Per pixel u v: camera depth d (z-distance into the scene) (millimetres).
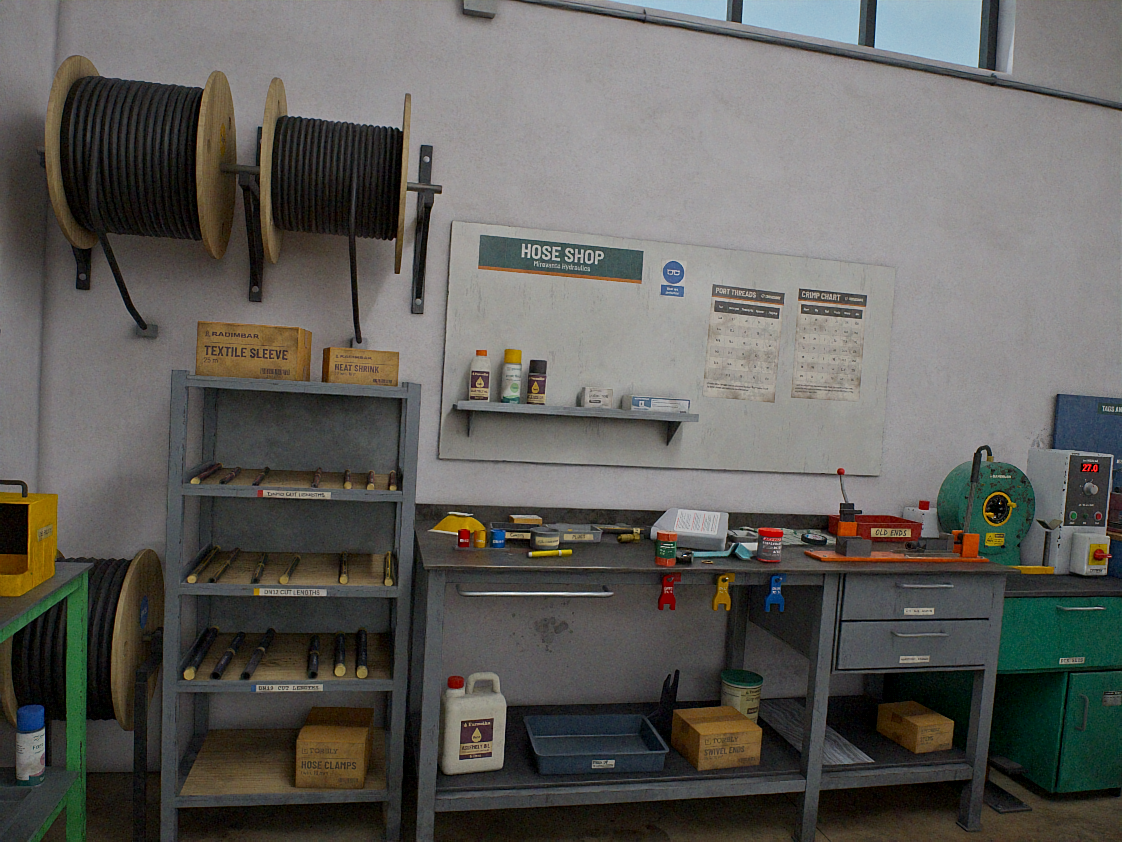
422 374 2906
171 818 2317
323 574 2537
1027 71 3362
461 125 2881
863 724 3012
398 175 2391
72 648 2113
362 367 2405
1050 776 2915
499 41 2891
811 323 3198
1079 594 2846
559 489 3039
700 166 3079
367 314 2853
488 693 2504
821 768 2574
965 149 3319
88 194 2163
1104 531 3139
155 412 2724
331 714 2633
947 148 3300
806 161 3170
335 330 2833
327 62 2771
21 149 2389
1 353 2343
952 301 3347
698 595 3184
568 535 2660
